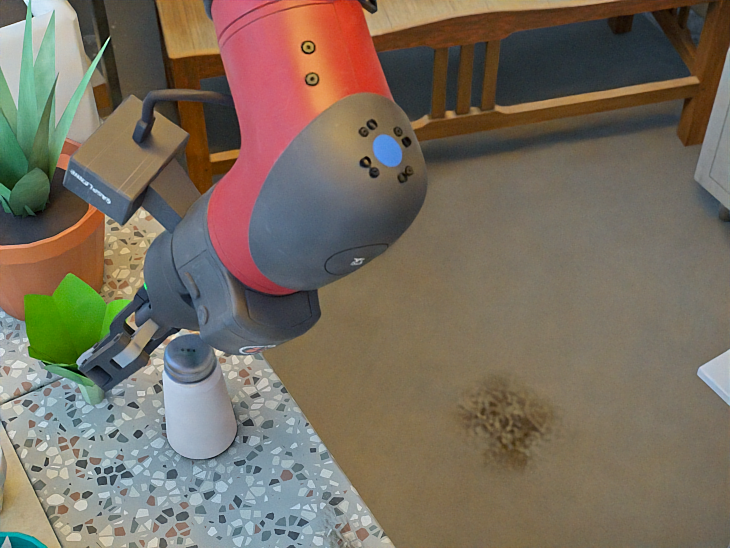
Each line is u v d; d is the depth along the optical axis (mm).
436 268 2414
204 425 951
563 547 1998
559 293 2370
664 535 2013
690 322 2321
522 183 2578
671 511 2043
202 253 726
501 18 2275
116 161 737
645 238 2469
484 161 2624
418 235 2475
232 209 691
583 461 2110
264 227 666
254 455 987
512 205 2533
